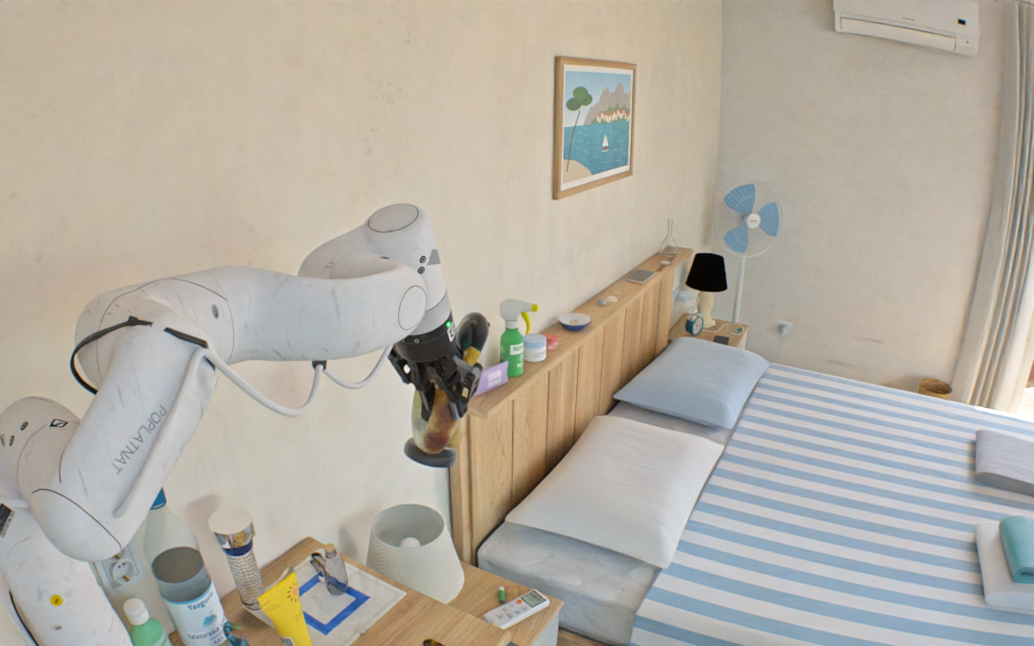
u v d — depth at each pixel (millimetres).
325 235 1106
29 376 658
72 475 340
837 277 3334
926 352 3157
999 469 1741
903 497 1762
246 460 1029
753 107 3294
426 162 1309
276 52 917
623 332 2388
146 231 792
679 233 3030
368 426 1307
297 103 983
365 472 1322
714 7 3052
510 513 1727
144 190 775
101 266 737
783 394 2461
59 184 655
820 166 3203
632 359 2546
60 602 382
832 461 1994
